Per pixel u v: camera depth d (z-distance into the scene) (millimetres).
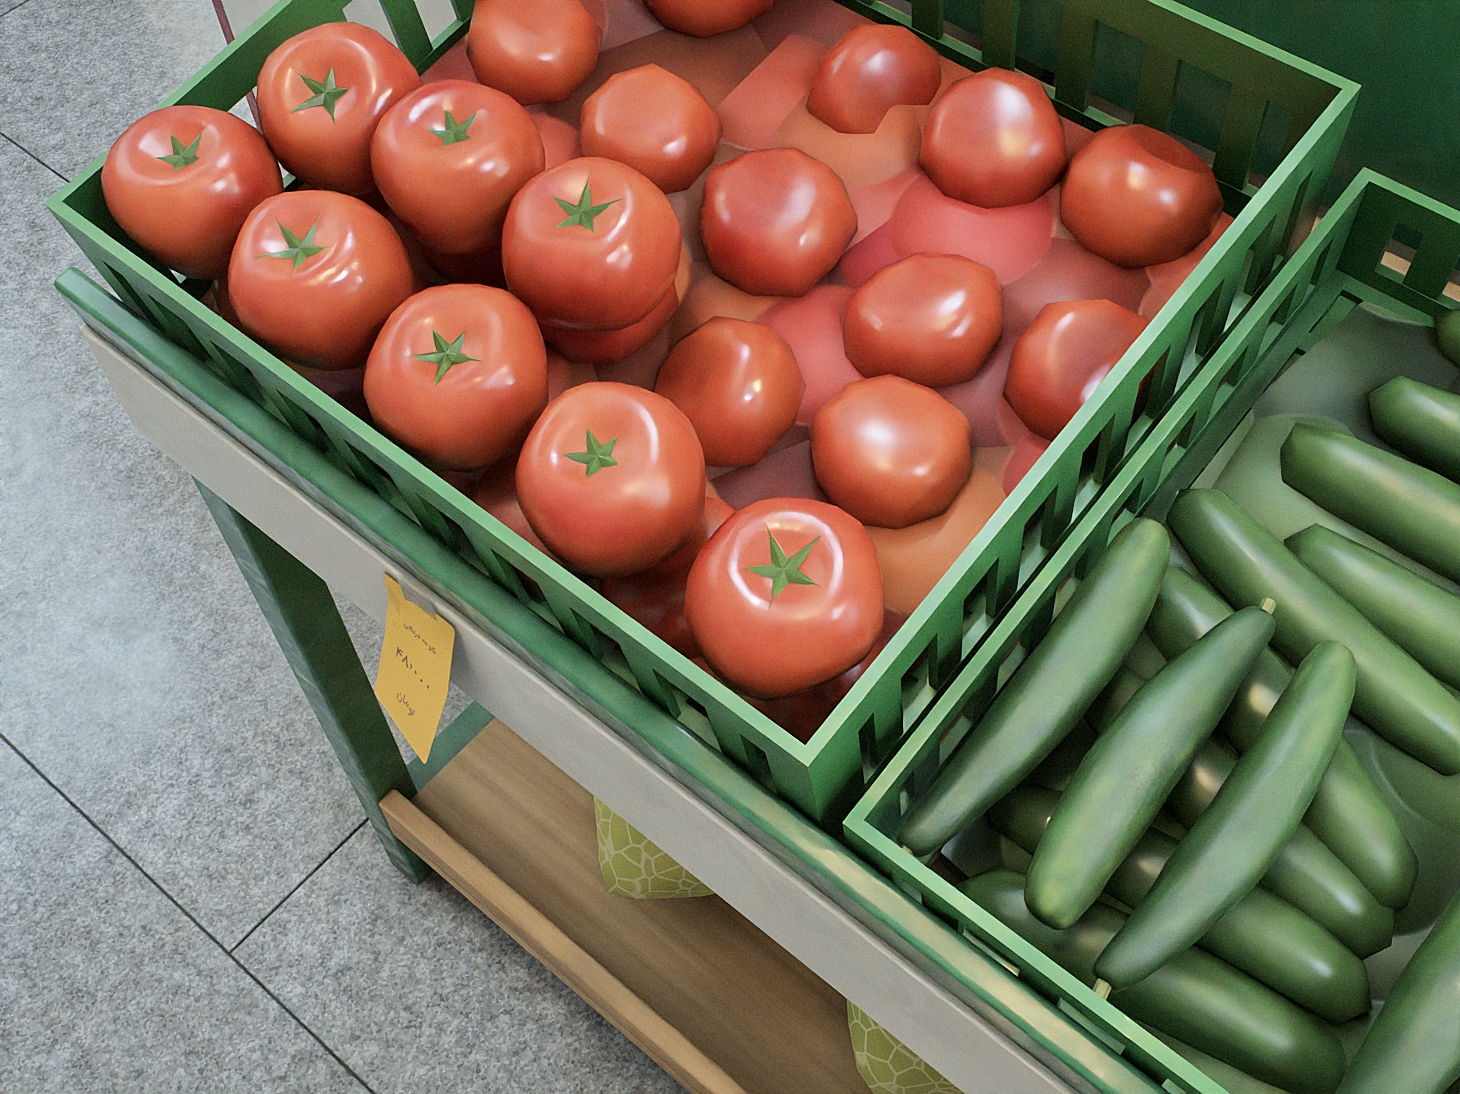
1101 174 569
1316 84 528
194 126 555
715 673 461
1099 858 447
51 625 1266
